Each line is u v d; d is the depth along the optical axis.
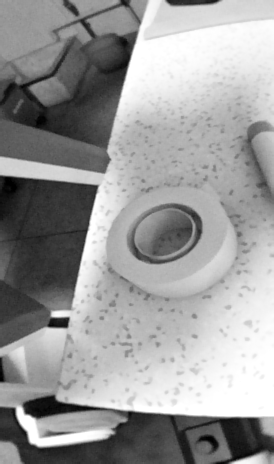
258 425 0.839
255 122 0.182
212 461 0.656
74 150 0.066
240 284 0.153
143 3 2.024
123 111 0.261
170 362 0.146
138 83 0.277
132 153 0.229
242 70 0.235
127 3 2.032
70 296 1.335
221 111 0.219
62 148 0.063
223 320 0.147
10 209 1.790
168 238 0.182
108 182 0.223
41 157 0.059
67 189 1.687
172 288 0.151
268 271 0.151
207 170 0.196
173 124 0.229
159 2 0.388
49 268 1.456
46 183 1.783
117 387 0.148
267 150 0.168
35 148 0.056
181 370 0.142
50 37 2.317
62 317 0.529
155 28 0.318
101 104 2.006
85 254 0.198
